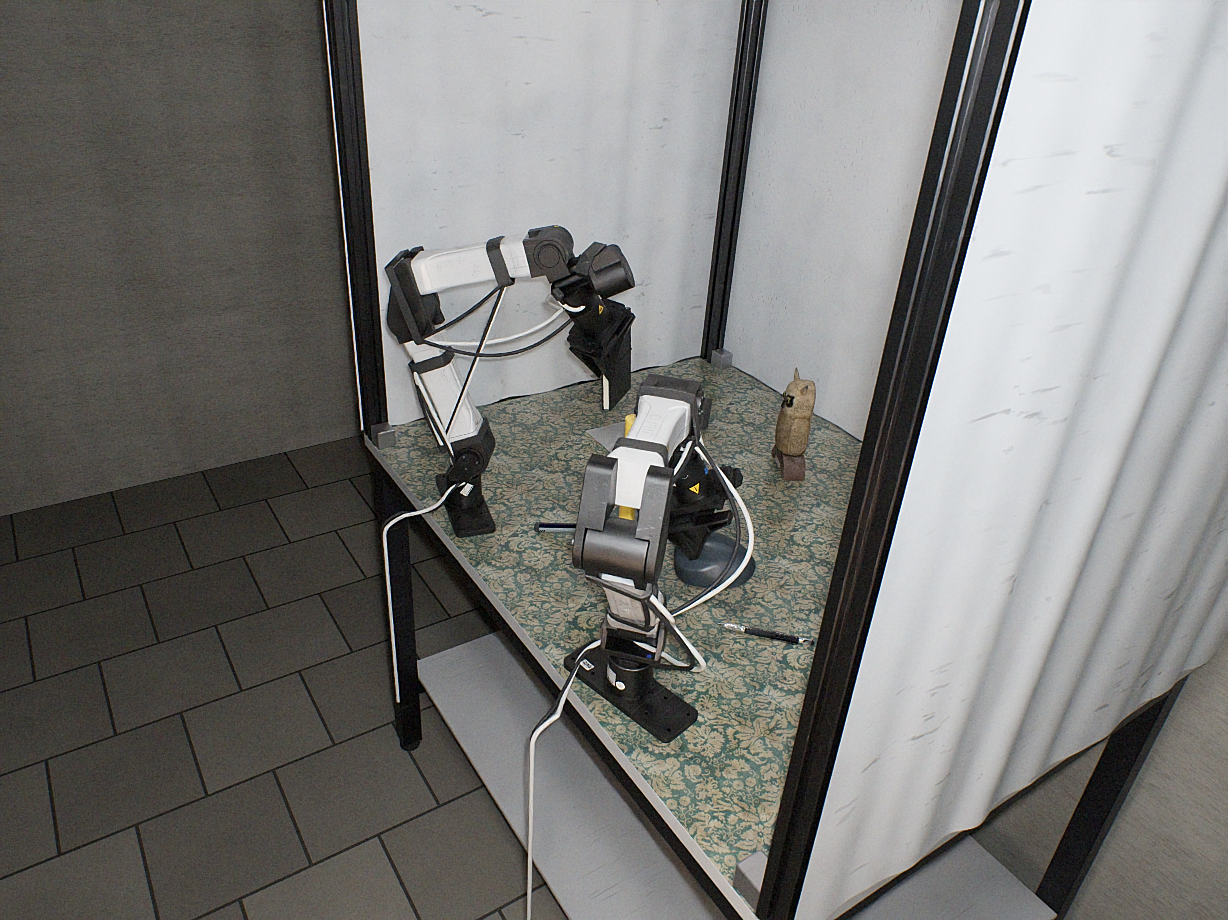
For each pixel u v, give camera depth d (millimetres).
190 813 2028
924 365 599
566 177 1810
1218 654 1471
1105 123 572
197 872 1904
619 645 1190
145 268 2873
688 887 1680
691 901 1655
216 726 2250
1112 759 1505
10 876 1871
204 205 2887
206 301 3024
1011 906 1686
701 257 2114
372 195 1609
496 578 1424
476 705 2044
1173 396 829
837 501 1688
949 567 743
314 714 2304
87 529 2931
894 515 660
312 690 2375
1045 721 1055
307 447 3475
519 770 1892
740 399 2049
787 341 2032
